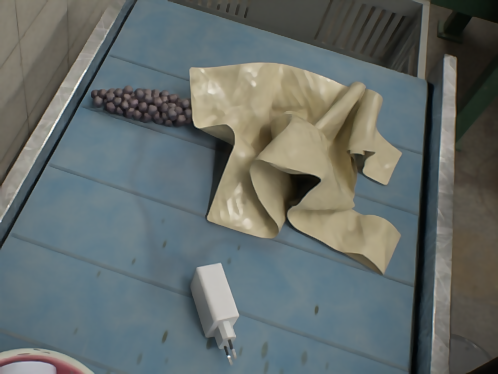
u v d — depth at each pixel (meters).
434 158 0.750
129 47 0.824
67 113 0.719
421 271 0.674
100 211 0.669
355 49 1.492
